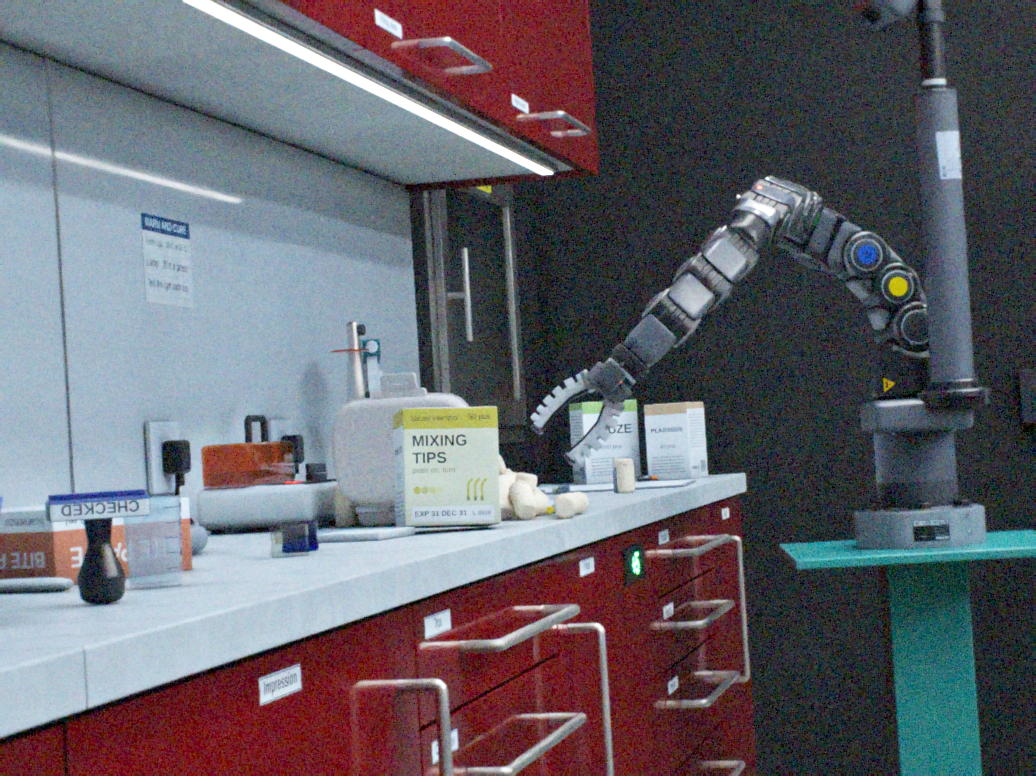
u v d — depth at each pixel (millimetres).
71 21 2100
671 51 4560
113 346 2391
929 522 2630
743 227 2375
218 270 2724
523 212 4519
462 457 1987
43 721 964
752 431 4516
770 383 4508
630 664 2447
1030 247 4388
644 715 2514
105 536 1293
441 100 2728
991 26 4408
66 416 2261
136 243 2473
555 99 3235
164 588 1411
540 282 4623
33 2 2003
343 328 3220
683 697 2803
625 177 4581
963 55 4421
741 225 2376
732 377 4526
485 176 3557
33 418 2185
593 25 4599
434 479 1981
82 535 1518
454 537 1876
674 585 2790
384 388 2200
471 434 1991
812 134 4491
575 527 2137
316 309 3100
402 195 3585
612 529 2329
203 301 2667
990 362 4405
